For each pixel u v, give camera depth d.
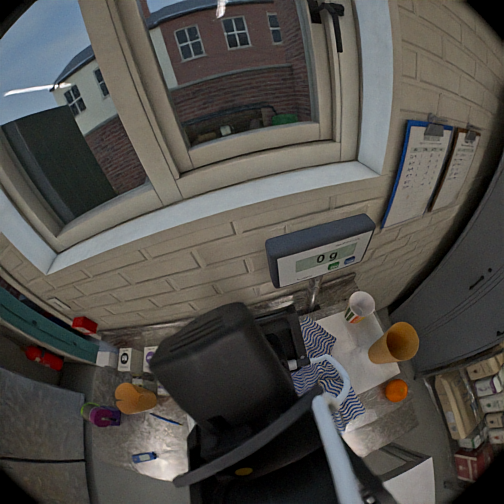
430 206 0.447
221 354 0.065
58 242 0.409
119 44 0.153
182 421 0.412
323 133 0.373
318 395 0.056
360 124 0.331
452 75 0.131
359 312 0.467
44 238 0.383
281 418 0.052
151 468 0.277
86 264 0.373
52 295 0.439
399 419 0.270
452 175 0.330
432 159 0.289
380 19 0.106
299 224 0.408
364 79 0.243
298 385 0.372
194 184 0.398
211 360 0.064
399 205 0.389
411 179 0.330
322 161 0.404
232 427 0.063
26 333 0.707
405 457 0.177
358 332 0.435
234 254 0.442
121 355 0.524
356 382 0.344
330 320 0.484
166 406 0.451
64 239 0.409
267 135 0.366
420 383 0.754
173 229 0.356
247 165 0.388
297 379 0.392
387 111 0.236
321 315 0.503
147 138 0.301
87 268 0.384
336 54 0.219
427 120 0.232
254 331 0.070
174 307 0.582
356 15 0.137
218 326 0.075
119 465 0.263
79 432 0.701
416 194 0.369
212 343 0.065
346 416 0.289
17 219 0.279
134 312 0.576
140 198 0.392
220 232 0.385
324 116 0.342
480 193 0.453
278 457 0.054
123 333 0.673
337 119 0.330
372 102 0.260
